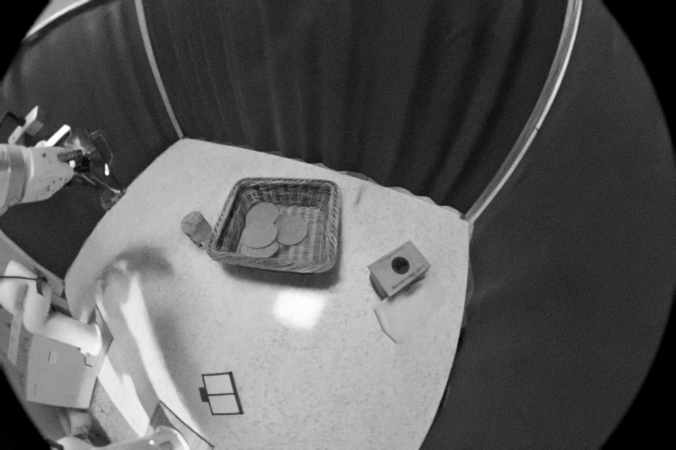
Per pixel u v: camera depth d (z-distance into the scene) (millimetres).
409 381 344
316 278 502
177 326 400
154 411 231
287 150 758
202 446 207
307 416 303
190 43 454
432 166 558
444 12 214
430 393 319
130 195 695
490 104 325
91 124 399
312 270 408
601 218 93
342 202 650
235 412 285
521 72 221
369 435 270
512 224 353
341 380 356
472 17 189
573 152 157
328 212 540
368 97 488
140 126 687
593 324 66
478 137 407
